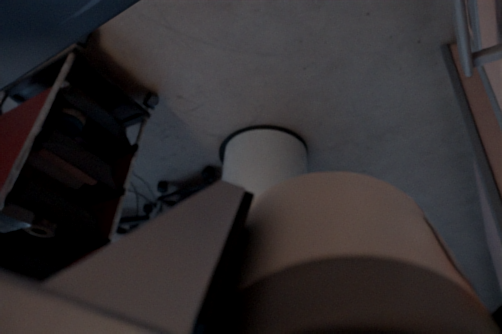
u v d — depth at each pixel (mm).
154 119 1472
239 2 1033
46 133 996
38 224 1063
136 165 1759
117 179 1198
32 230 1096
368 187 71
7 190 842
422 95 1269
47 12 161
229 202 63
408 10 1018
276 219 67
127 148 1229
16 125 1044
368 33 1085
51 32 170
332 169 1671
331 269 51
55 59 1134
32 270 868
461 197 1789
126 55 1216
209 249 53
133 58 1224
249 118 1428
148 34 1142
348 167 1650
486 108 939
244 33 1115
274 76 1245
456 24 283
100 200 1173
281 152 1395
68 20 164
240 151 1423
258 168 1346
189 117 1448
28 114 1039
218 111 1408
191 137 1551
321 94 1298
